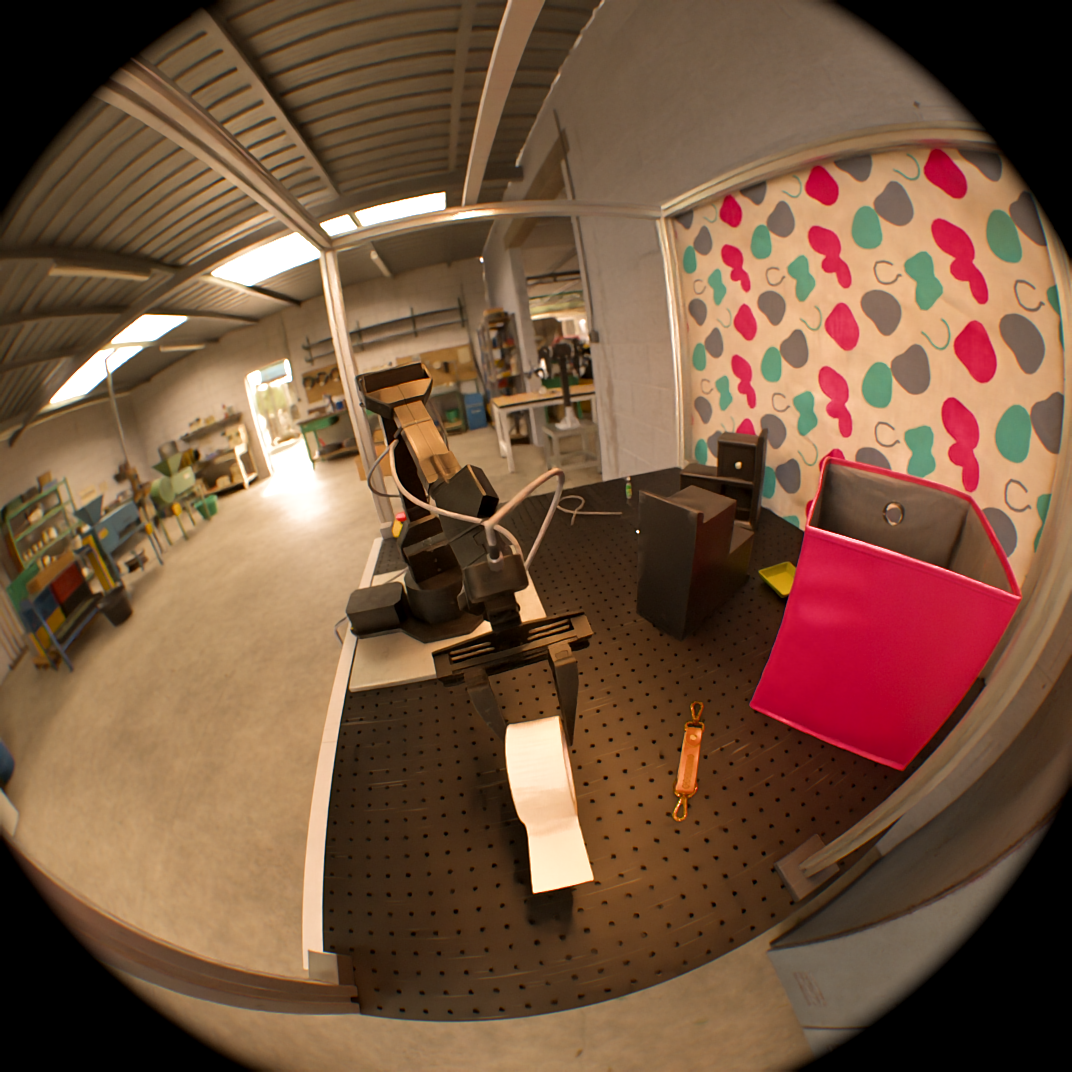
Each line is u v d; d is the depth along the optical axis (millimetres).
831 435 617
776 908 171
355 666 591
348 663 621
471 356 6278
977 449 268
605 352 2013
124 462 4692
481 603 356
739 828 275
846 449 584
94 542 2204
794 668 346
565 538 922
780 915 161
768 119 407
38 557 2212
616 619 636
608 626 624
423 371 511
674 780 355
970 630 159
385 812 359
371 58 682
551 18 552
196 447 5480
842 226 372
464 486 414
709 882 230
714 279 815
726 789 324
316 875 267
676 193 928
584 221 1685
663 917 209
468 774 409
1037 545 149
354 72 755
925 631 206
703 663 508
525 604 695
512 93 1272
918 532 351
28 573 1268
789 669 353
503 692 529
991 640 136
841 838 156
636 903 231
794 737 351
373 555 996
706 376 1011
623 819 326
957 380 276
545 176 1918
